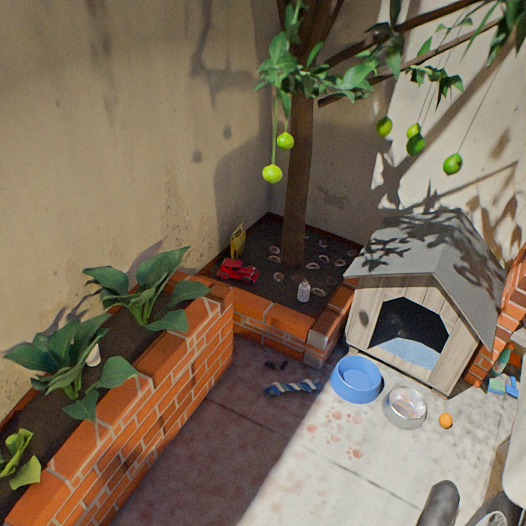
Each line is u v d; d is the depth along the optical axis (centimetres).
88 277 134.9
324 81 86.1
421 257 140.0
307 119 129.2
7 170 85.3
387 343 189.5
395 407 182.1
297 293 191.2
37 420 137.0
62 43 81.5
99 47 88.2
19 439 123.6
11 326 117.1
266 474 169.6
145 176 127.1
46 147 90.2
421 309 201.0
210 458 173.1
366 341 183.6
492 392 186.4
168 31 101.9
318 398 184.5
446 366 166.5
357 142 159.0
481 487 164.8
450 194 155.3
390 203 175.6
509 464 68.4
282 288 192.6
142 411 143.5
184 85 115.6
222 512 163.4
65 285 127.7
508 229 152.6
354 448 173.8
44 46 78.9
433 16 85.5
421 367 183.6
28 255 107.3
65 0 79.3
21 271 108.6
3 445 133.3
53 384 121.3
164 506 164.9
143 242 148.7
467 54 124.4
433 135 141.9
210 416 181.4
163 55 103.8
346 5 130.1
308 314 185.1
